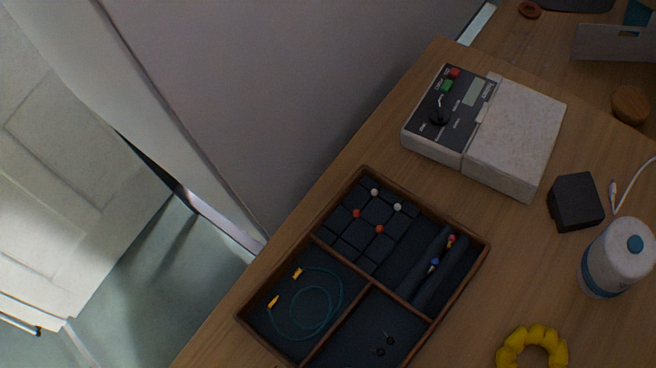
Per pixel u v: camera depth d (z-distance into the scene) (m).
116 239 1.481
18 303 1.183
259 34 0.371
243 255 1.473
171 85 0.317
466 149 0.435
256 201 0.506
